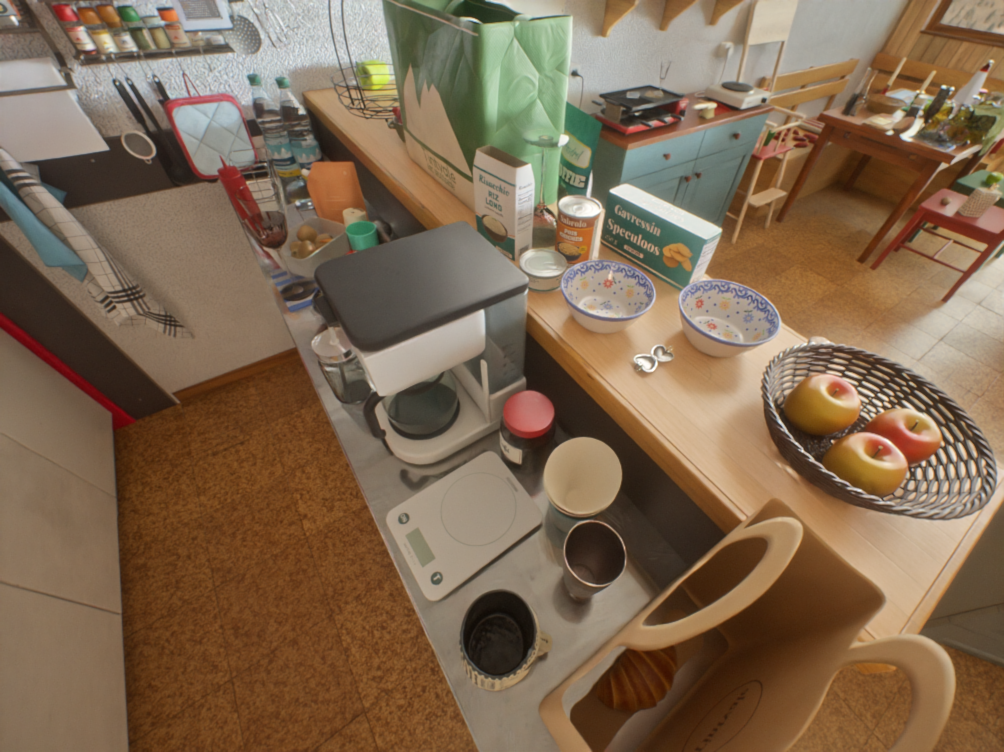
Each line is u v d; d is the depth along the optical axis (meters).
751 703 0.369
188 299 1.609
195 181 1.384
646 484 0.627
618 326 0.611
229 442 1.735
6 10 0.927
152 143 1.177
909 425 0.486
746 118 2.271
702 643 0.559
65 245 1.173
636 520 0.669
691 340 0.621
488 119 0.717
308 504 1.572
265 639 1.283
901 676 1.283
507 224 0.731
